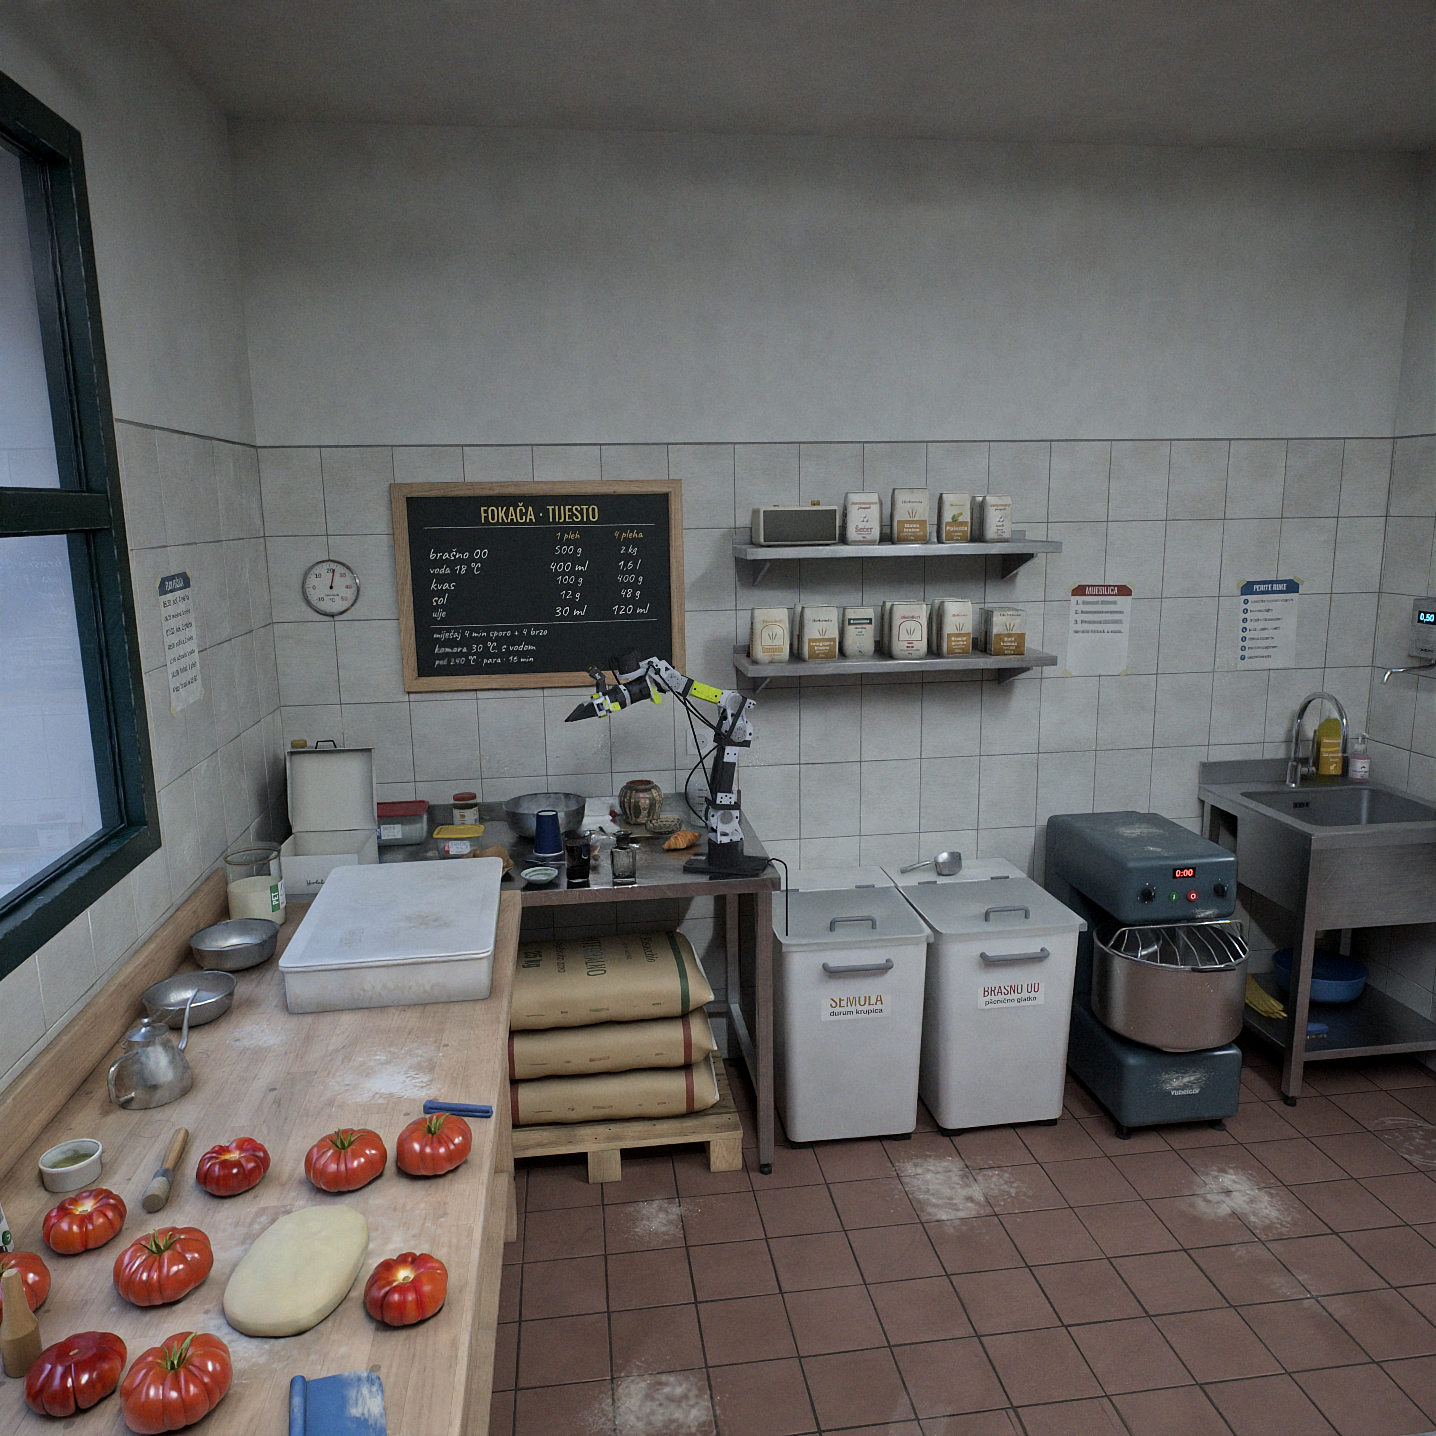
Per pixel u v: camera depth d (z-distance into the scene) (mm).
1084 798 3787
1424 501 3576
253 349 3179
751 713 3575
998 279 3425
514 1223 2849
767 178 3280
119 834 2231
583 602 3422
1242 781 3831
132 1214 1533
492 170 3177
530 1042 3083
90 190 2138
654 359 3332
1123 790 3801
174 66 2650
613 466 3374
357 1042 2018
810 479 3462
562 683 3449
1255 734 3829
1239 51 2703
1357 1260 2744
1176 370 3554
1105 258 3458
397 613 3369
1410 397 3617
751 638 3314
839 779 3657
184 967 2363
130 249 2328
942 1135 3311
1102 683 3718
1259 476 3658
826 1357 2459
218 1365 1187
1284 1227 2872
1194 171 3445
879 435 3465
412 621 3356
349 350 3214
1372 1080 3585
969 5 2429
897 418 3463
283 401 3215
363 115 3050
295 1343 1291
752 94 2938
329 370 3217
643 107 3022
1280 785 3789
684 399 3366
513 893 2785
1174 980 3086
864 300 3383
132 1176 1621
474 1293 1373
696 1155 3229
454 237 3196
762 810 3640
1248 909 3952
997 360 3471
